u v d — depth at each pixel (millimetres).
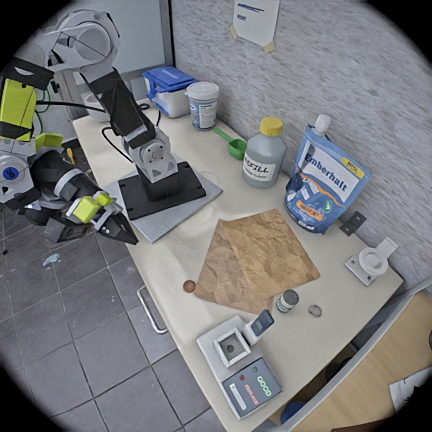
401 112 322
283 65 469
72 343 1050
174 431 861
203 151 645
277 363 338
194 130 708
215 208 520
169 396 945
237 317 364
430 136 299
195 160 620
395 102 323
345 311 388
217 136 692
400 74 295
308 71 427
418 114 301
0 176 264
